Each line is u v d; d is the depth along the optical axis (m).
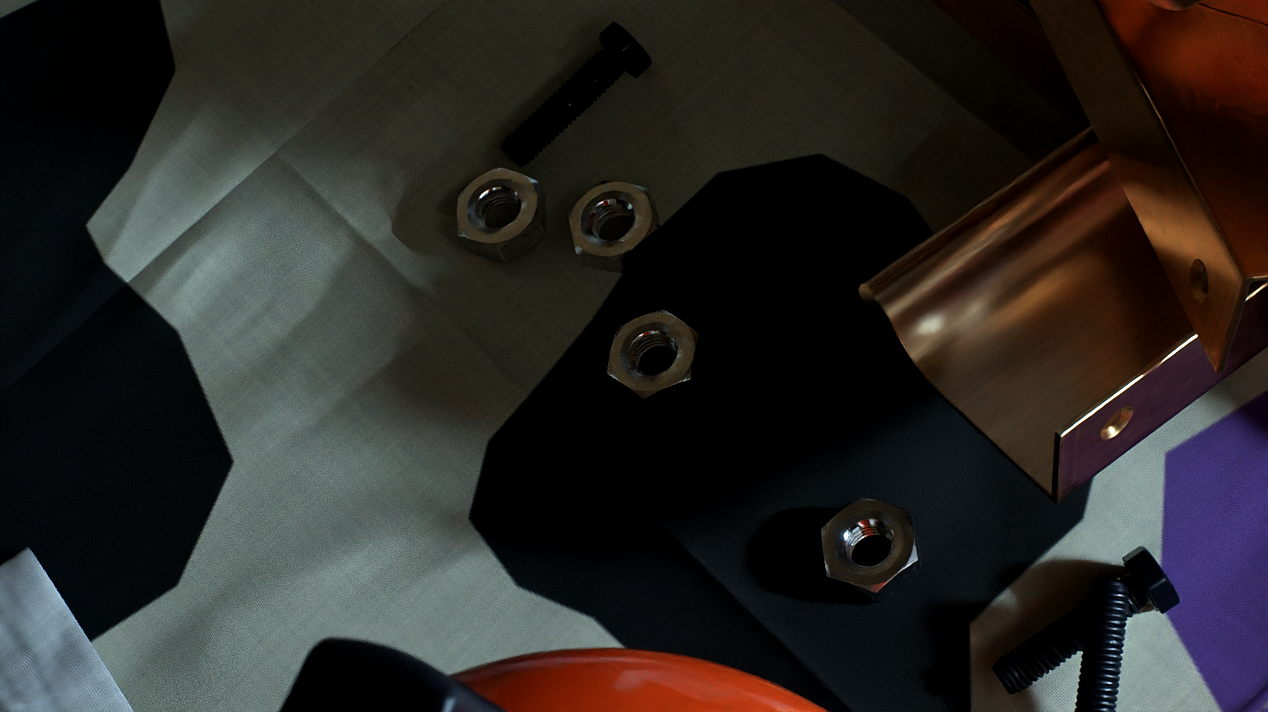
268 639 0.485
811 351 0.483
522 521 0.483
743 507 0.474
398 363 0.502
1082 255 0.450
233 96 0.537
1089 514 0.458
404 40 0.533
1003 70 0.498
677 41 0.518
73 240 0.532
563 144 0.514
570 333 0.496
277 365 0.509
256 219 0.523
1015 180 0.450
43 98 0.548
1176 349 0.419
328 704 0.185
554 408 0.491
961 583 0.458
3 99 0.550
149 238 0.528
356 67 0.533
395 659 0.186
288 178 0.526
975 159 0.492
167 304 0.520
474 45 0.528
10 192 0.540
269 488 0.498
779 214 0.496
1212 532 0.452
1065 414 0.434
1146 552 0.442
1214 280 0.408
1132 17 0.439
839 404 0.478
